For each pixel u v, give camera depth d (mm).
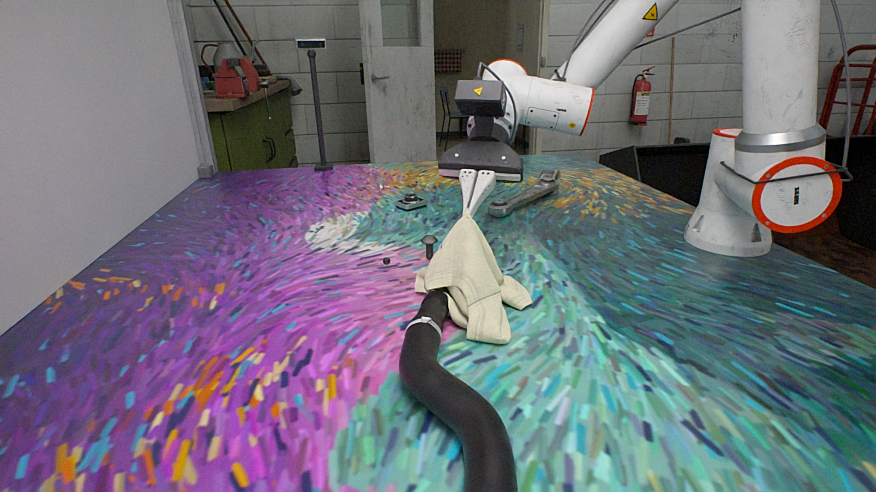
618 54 808
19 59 730
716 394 517
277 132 3239
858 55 4542
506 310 694
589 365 569
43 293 745
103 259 898
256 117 2656
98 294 764
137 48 1133
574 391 526
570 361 577
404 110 3622
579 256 870
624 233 974
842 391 516
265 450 455
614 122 4415
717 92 4461
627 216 1073
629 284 763
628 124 4442
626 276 790
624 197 1210
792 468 423
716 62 4351
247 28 3668
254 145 2563
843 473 417
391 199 1231
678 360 575
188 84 1419
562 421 484
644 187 1294
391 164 1618
